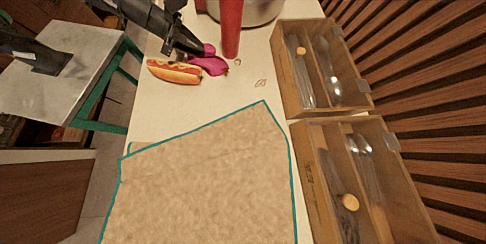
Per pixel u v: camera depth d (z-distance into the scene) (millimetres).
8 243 646
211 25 401
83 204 987
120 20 1512
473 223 179
